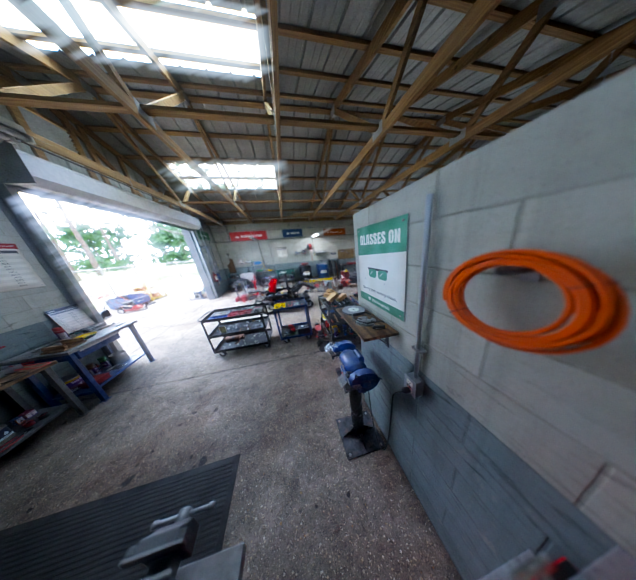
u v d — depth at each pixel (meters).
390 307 0.833
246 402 1.687
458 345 0.517
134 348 2.923
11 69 2.099
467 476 0.587
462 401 0.544
